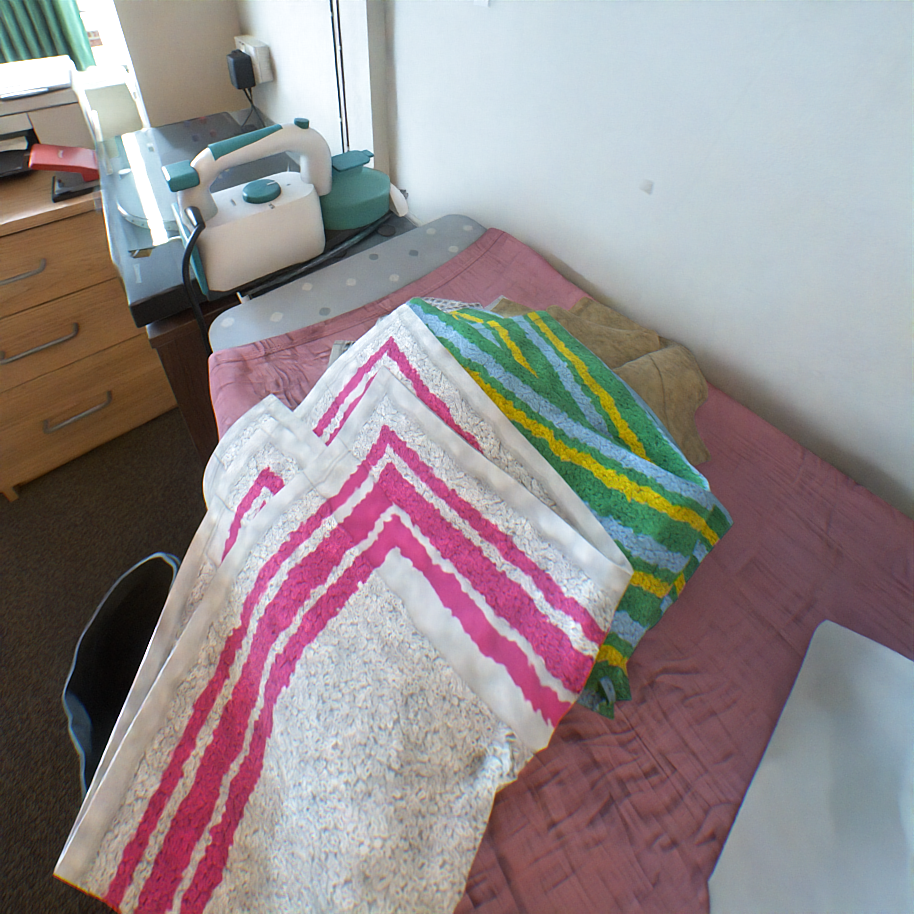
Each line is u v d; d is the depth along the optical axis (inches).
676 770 7.35
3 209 33.65
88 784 19.75
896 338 10.52
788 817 6.86
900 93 9.38
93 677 24.59
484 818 6.70
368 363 11.93
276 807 7.61
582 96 15.78
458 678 7.70
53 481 43.64
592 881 6.52
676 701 8.00
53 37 49.87
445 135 23.22
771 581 9.40
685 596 9.23
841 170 10.51
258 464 10.99
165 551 38.42
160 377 44.95
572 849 6.75
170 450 45.95
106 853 7.46
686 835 6.83
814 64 10.39
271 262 18.31
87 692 23.47
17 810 27.20
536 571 8.25
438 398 10.42
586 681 7.61
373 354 12.06
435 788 6.86
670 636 8.73
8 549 38.87
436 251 19.38
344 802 6.70
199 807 8.00
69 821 26.81
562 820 6.97
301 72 34.72
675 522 8.47
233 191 19.59
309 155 19.30
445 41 21.15
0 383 36.56
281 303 16.93
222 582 9.37
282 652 8.19
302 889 6.84
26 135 39.14
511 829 6.92
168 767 8.14
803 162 11.06
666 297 15.21
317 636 8.20
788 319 12.30
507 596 8.20
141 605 29.03
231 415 12.77
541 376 11.18
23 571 37.49
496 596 8.24
